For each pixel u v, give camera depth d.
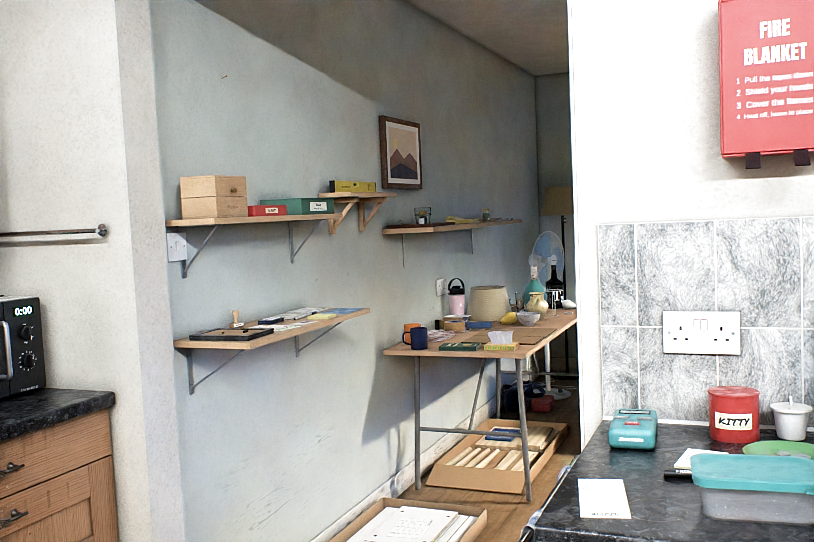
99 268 2.235
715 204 1.601
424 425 4.266
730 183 1.587
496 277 5.528
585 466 1.410
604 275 1.690
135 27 2.209
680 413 1.654
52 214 2.286
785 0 1.450
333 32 3.382
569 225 6.601
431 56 4.438
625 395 1.694
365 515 3.521
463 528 3.375
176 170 2.436
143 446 2.228
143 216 2.228
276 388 2.935
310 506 3.149
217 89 2.632
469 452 4.556
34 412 2.029
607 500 1.241
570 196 6.256
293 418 3.041
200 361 2.530
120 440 2.259
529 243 6.380
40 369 2.275
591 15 1.663
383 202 3.537
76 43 2.199
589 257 1.707
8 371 2.134
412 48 4.185
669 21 1.606
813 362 1.550
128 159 2.177
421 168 4.207
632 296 1.672
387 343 3.843
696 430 1.599
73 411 2.104
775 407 1.516
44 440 2.046
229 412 2.667
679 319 1.630
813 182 1.531
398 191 3.990
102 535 2.224
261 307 2.852
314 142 3.219
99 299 2.245
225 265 2.658
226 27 2.682
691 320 1.622
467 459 4.337
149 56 2.259
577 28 1.677
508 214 5.829
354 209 3.539
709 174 1.601
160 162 2.296
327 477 3.279
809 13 1.437
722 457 1.225
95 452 2.204
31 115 2.285
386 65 3.878
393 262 3.922
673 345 1.639
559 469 4.201
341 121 3.437
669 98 1.618
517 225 6.054
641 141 1.646
